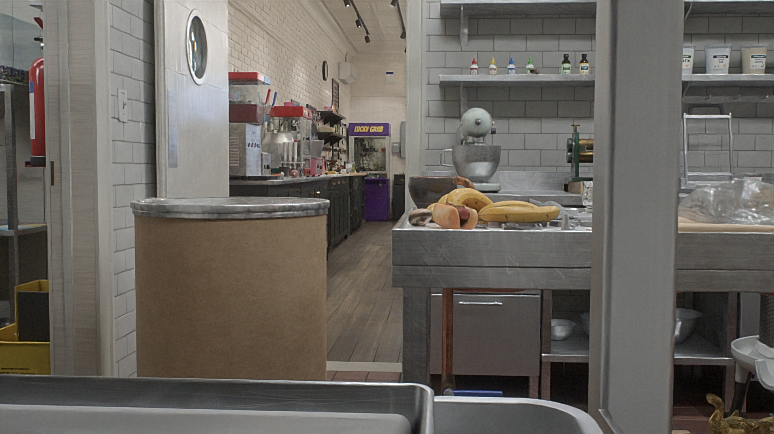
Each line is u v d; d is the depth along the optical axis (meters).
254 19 7.045
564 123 3.630
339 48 13.037
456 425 0.268
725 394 3.049
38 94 2.638
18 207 3.817
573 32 3.602
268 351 2.049
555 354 3.084
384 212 14.211
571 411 0.257
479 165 3.160
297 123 9.229
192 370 2.017
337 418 0.200
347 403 0.212
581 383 3.555
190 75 3.200
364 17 11.151
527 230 1.278
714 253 1.258
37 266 3.830
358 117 14.761
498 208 1.438
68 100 2.471
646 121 0.253
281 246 2.055
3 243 3.833
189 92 3.188
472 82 3.437
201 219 1.988
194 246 1.995
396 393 0.211
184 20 3.116
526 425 0.266
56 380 0.216
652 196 0.255
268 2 7.695
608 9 0.255
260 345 2.037
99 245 2.507
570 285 1.276
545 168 3.648
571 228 1.394
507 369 3.076
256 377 2.038
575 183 3.188
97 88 2.479
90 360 2.530
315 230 2.162
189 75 3.187
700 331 3.473
